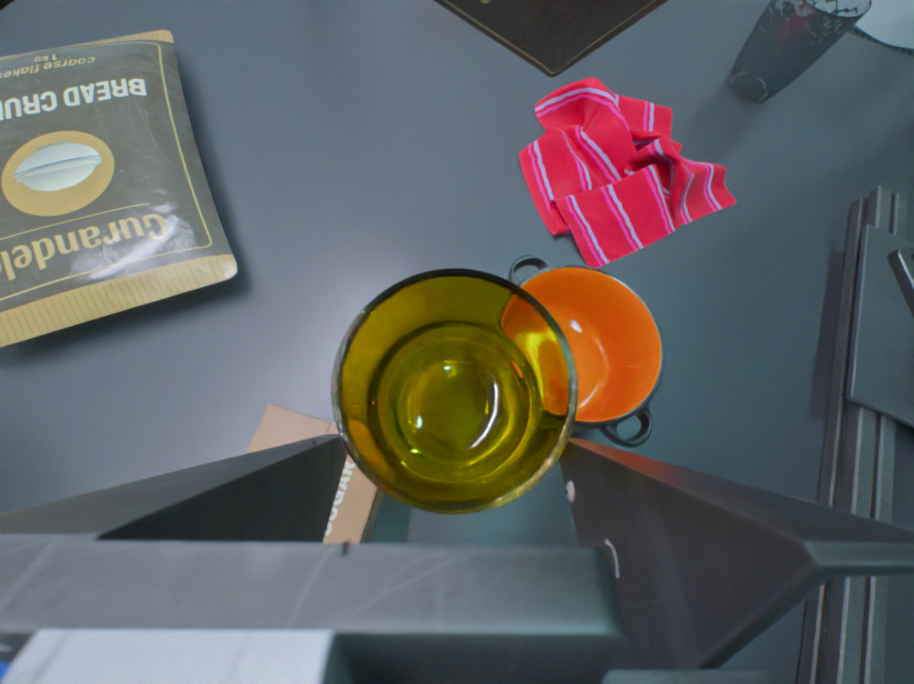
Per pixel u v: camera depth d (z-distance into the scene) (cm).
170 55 38.3
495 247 37.6
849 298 37.9
